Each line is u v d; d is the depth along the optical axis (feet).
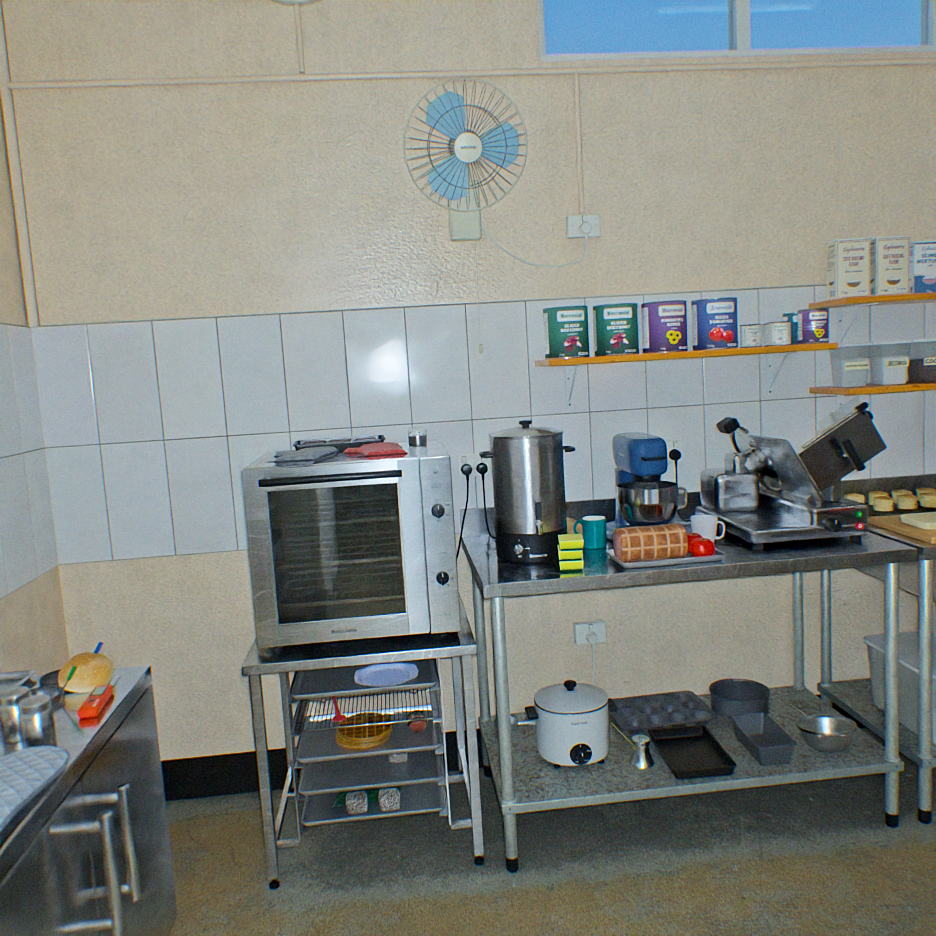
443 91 9.380
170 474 9.524
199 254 9.311
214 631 9.797
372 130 9.350
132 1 8.954
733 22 10.225
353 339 9.563
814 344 9.203
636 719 9.549
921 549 8.101
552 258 9.711
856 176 9.966
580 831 8.788
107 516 9.512
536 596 10.145
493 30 9.362
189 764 9.927
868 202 10.017
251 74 9.156
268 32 9.126
